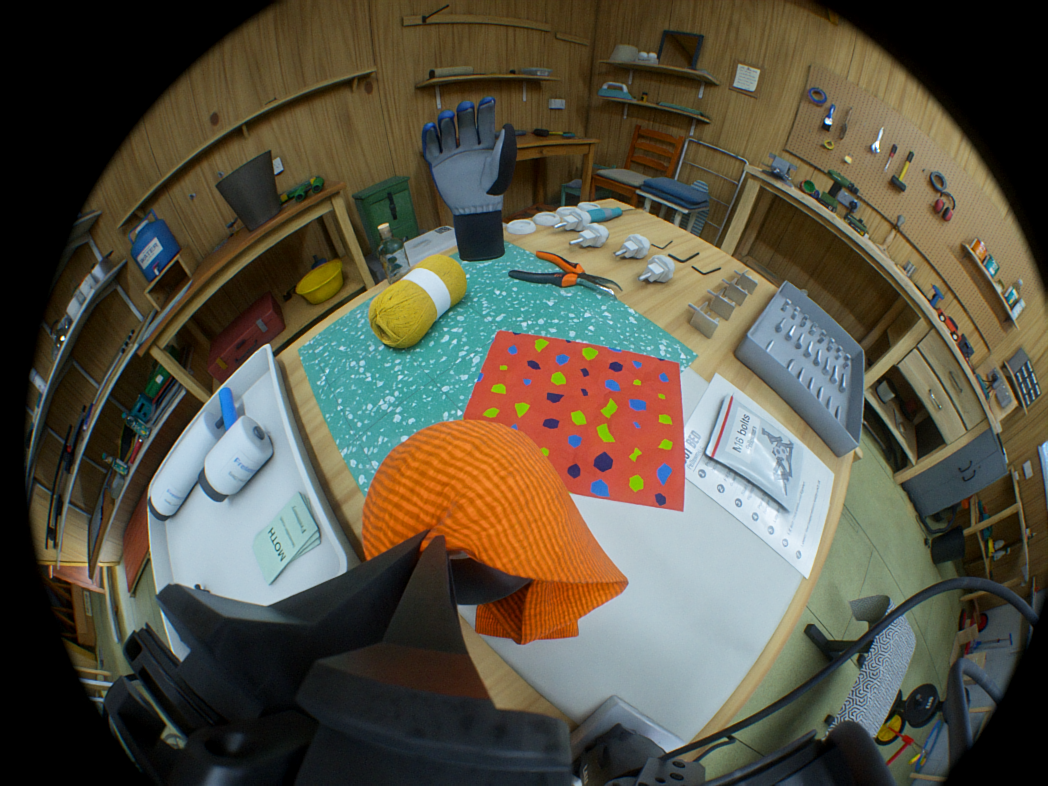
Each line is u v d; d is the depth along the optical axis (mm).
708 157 1227
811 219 1028
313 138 623
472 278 376
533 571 112
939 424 627
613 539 230
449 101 906
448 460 114
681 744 136
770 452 249
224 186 331
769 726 580
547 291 363
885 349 1088
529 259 401
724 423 270
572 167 1919
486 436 126
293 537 205
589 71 1046
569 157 1805
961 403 447
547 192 2020
